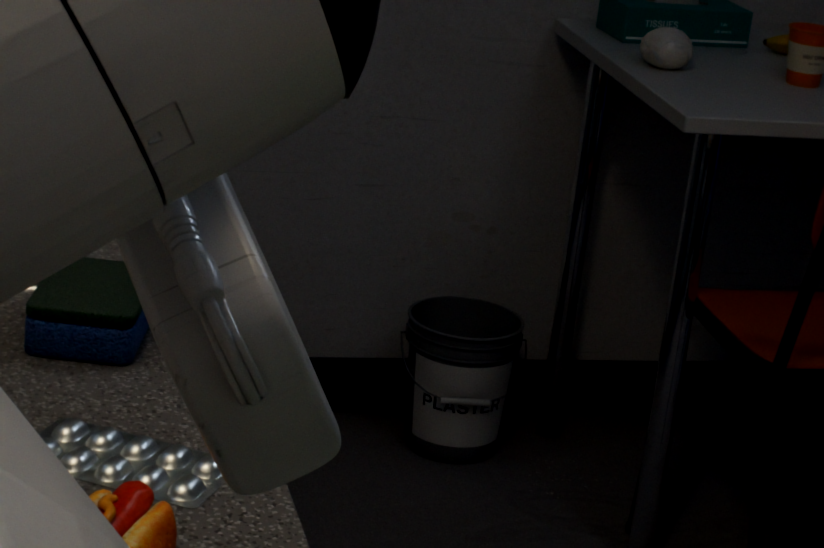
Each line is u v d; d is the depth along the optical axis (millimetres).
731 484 3173
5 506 108
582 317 3332
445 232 3211
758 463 2503
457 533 2892
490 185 3199
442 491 3026
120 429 999
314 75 370
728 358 3433
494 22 3096
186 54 350
